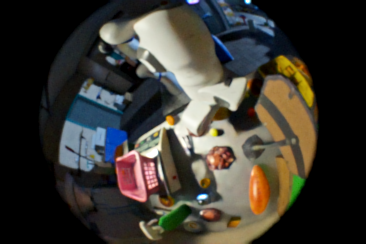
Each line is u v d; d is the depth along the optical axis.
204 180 0.274
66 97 1.003
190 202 0.288
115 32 0.110
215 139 0.331
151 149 0.390
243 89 0.109
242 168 0.236
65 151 0.727
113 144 1.815
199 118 0.188
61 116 0.801
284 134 0.053
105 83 2.661
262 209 0.067
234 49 1.213
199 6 0.849
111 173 0.522
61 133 0.733
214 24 1.290
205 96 0.142
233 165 0.260
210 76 0.112
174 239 0.137
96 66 1.830
